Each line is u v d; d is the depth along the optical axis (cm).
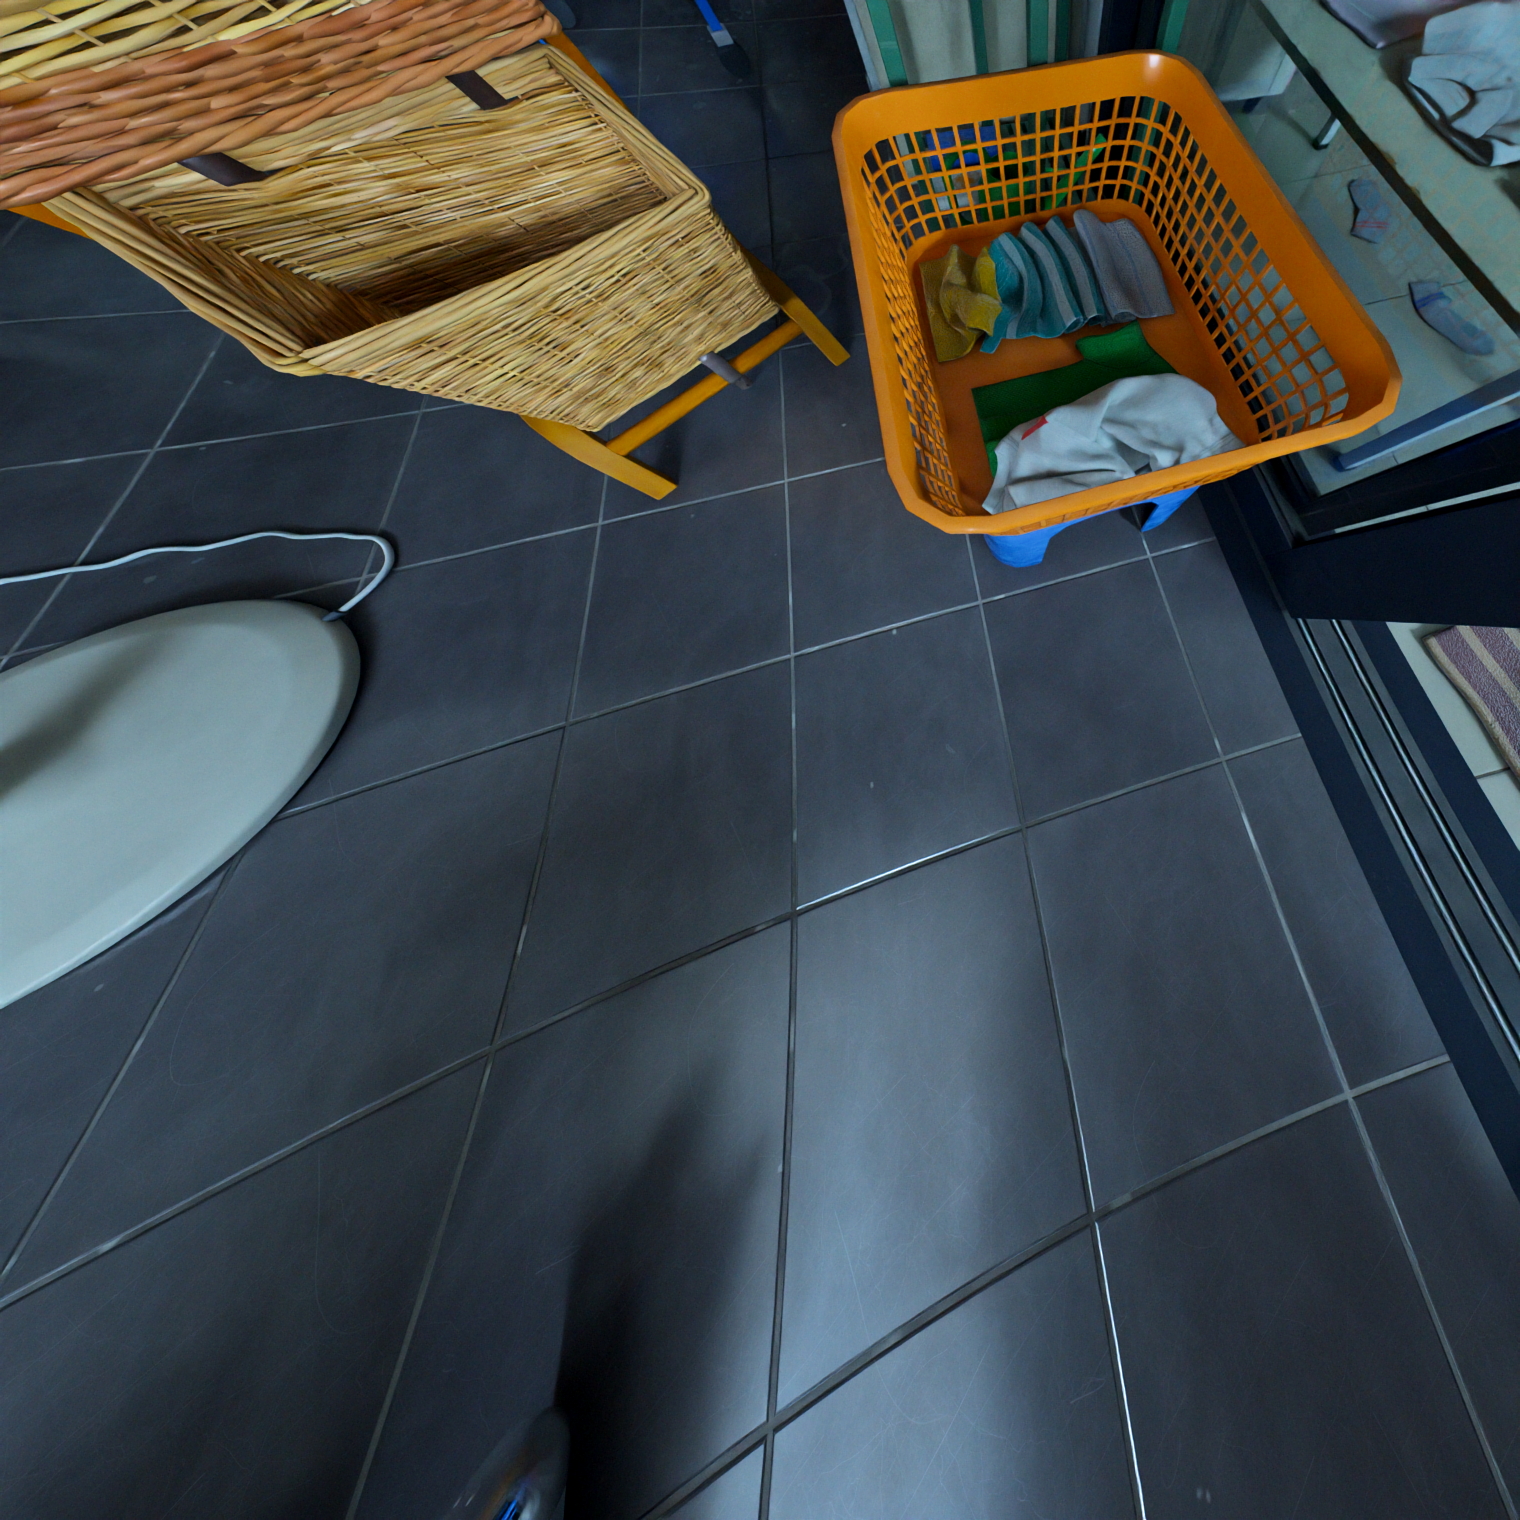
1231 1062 51.2
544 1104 50.5
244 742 59.5
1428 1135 50.2
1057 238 54.7
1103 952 53.9
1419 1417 45.4
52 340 83.8
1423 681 65.3
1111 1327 46.0
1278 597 68.6
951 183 65.6
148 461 76.3
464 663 65.2
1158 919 55.0
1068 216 58.2
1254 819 58.8
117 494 74.3
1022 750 61.2
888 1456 44.2
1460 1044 52.2
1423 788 60.3
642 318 57.4
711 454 77.5
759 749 61.0
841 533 72.4
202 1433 46.2
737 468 76.5
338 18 34.4
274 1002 53.9
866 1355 45.5
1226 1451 44.5
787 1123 49.6
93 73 31.7
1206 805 59.2
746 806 58.8
